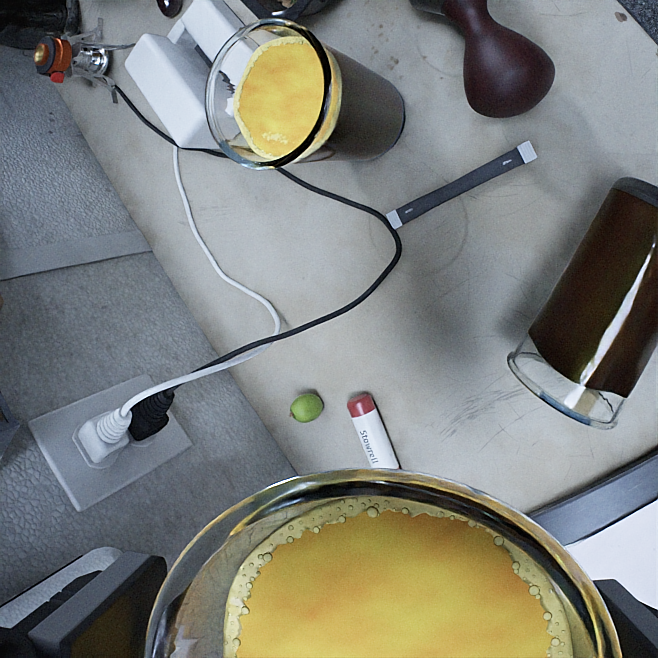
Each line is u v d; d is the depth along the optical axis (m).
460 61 0.315
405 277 0.373
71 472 0.320
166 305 0.474
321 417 0.439
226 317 0.466
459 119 0.326
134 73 0.380
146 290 0.466
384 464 0.394
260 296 0.437
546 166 0.305
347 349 0.411
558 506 0.338
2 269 0.365
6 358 0.335
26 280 0.380
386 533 0.091
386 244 0.374
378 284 0.359
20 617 0.172
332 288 0.405
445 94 0.326
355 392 0.416
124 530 0.329
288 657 0.091
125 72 0.465
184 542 0.355
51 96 0.514
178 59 0.377
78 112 0.512
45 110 0.496
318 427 0.443
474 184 0.326
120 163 0.494
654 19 0.781
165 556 0.338
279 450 0.471
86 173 0.491
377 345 0.397
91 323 0.404
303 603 0.093
